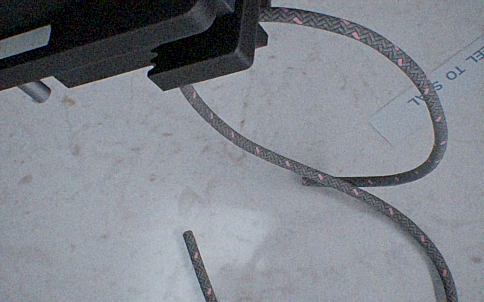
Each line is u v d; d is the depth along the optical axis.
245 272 0.413
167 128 0.454
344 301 0.402
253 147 0.388
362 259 0.410
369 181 0.407
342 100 0.451
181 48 0.231
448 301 0.393
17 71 0.236
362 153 0.436
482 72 0.450
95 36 0.223
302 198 0.428
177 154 0.446
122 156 0.449
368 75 0.457
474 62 0.453
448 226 0.414
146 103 0.462
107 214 0.434
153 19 0.214
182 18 0.211
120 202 0.437
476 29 0.463
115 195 0.439
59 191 0.443
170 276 0.416
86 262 0.423
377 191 0.426
